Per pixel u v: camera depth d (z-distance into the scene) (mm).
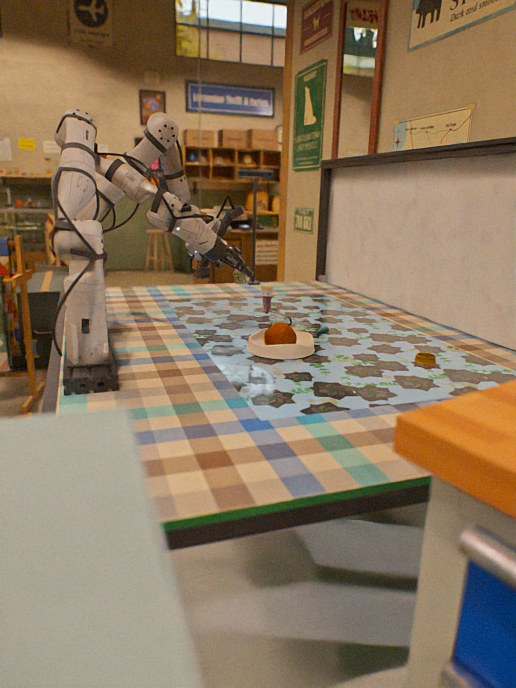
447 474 571
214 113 7627
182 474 843
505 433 582
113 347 1519
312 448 940
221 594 1231
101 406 1101
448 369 1390
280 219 3672
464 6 1872
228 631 1128
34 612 265
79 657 240
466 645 616
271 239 5867
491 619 582
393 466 883
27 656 240
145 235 7777
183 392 1189
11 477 388
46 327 3374
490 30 1769
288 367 1376
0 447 432
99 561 302
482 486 535
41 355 3410
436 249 1899
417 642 684
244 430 1005
